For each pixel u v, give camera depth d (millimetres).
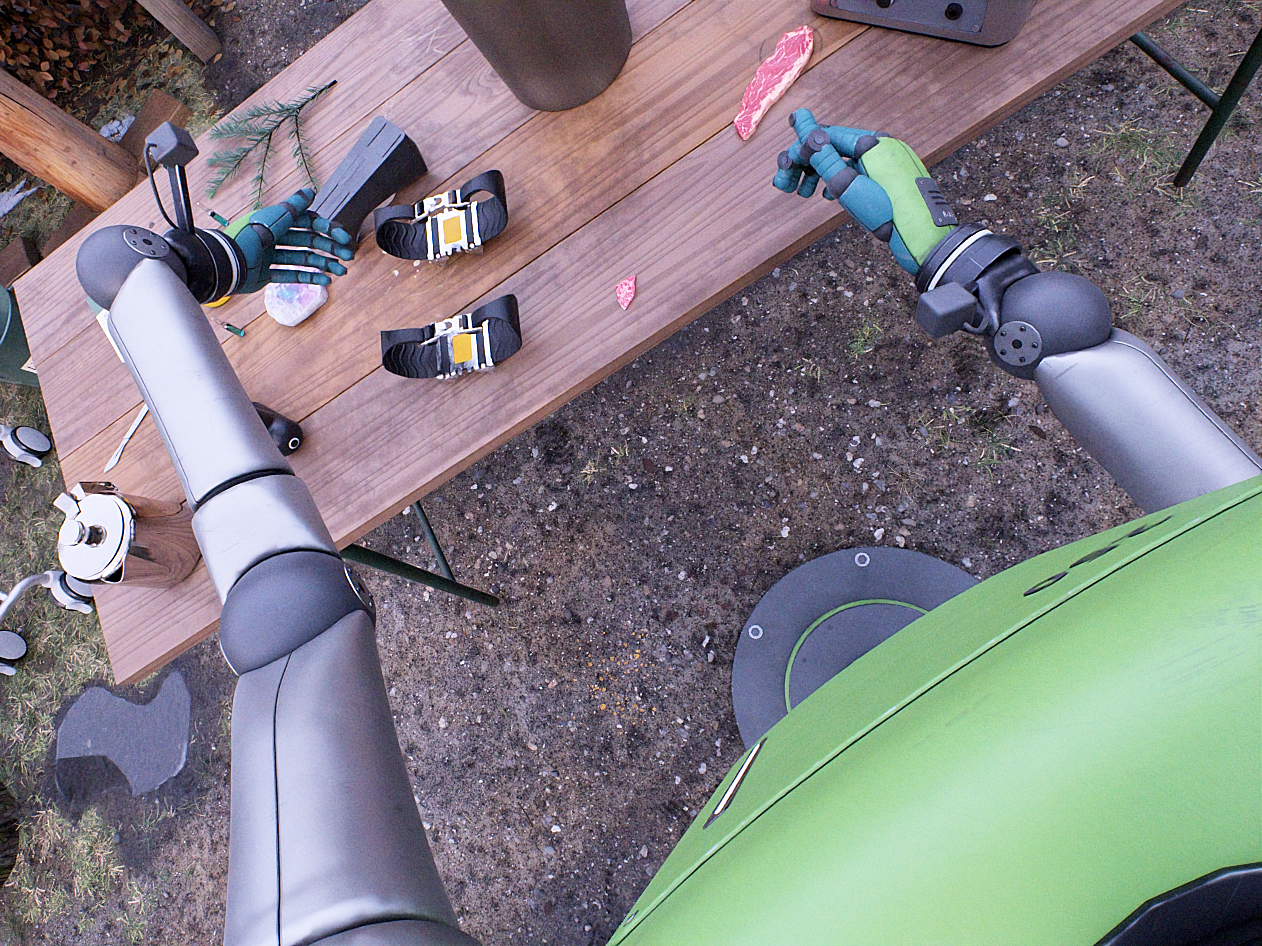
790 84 766
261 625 419
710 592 1430
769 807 140
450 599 1599
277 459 505
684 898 124
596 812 1403
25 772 1857
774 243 736
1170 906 86
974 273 467
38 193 2373
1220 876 86
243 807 311
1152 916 86
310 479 847
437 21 948
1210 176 1322
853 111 741
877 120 731
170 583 855
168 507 846
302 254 742
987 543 1300
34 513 2055
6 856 1785
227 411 501
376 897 262
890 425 1396
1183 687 92
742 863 117
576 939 1363
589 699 1456
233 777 337
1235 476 406
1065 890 91
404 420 825
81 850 1750
